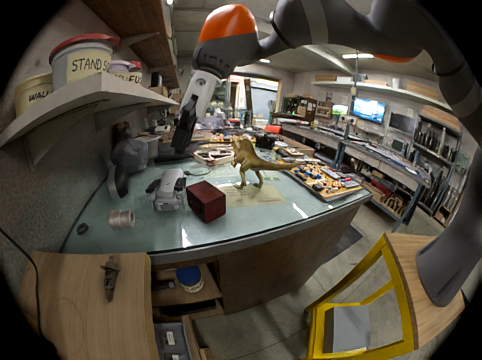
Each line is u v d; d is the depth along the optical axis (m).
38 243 0.079
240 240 0.258
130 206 0.311
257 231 0.287
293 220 0.320
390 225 1.340
